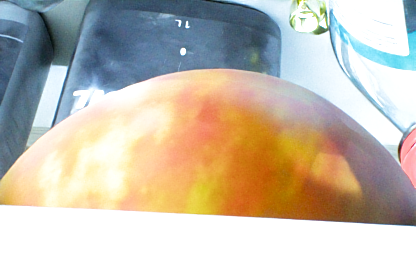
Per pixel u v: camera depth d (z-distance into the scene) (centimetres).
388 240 6.1
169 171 11.0
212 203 10.7
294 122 11.9
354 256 5.7
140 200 10.8
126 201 10.9
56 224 6.1
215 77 12.8
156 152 11.2
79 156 11.7
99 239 5.8
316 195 11.1
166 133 11.5
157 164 11.1
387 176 12.2
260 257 5.6
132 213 6.5
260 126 11.6
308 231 6.2
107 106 12.6
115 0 48.1
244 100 12.1
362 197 11.5
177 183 10.9
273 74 45.9
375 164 12.2
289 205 10.8
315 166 11.3
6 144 44.2
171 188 10.8
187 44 45.8
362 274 5.4
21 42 48.0
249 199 10.8
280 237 6.0
